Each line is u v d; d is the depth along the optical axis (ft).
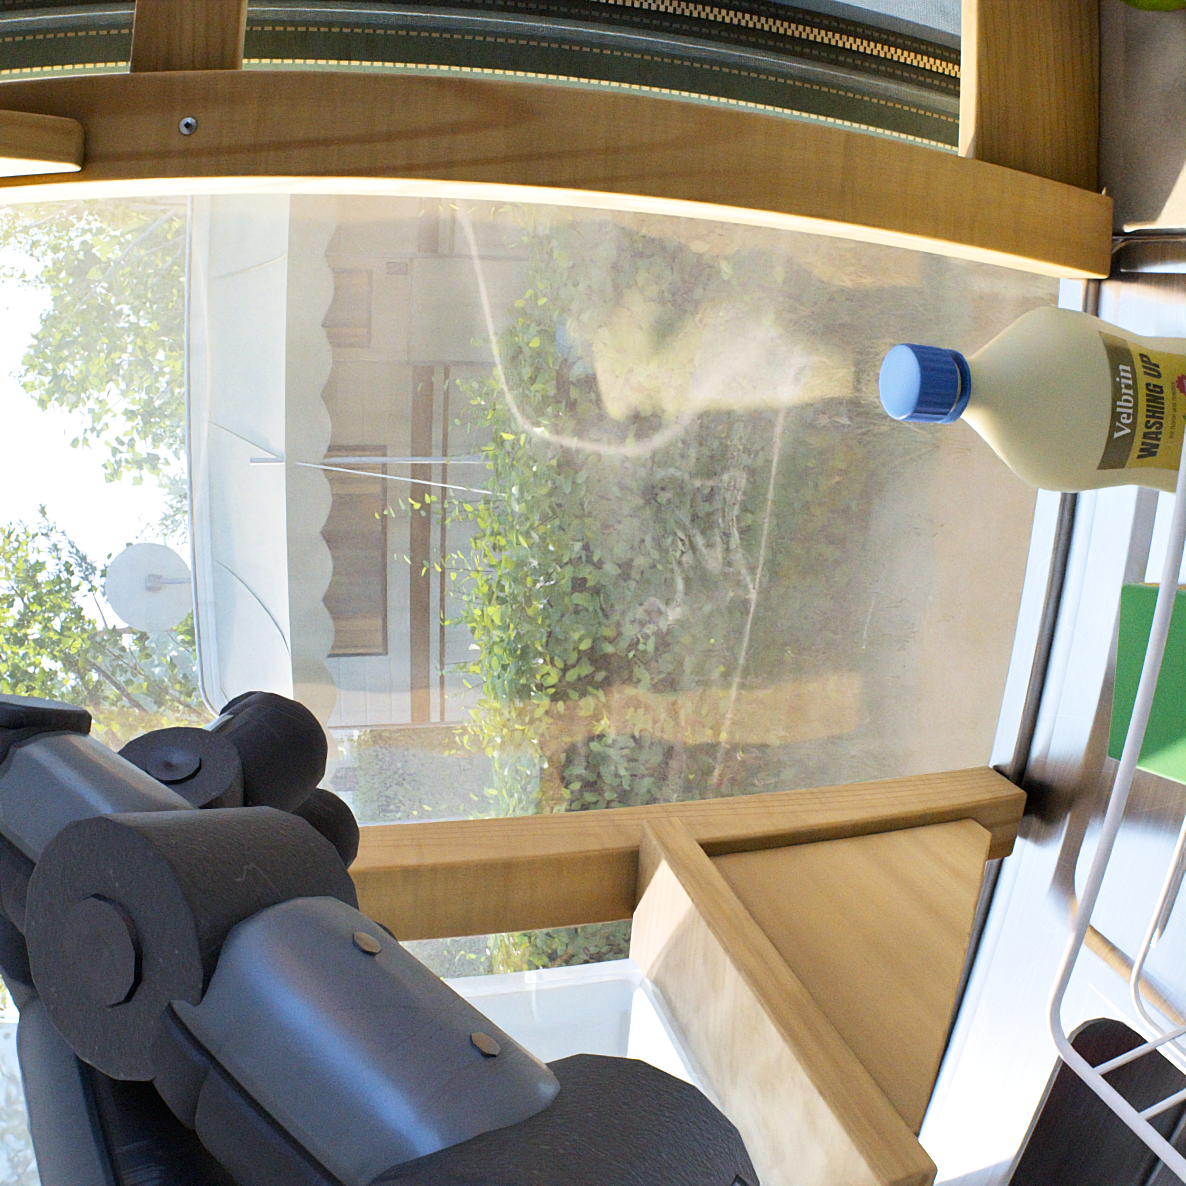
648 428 9.707
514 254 16.848
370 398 16.937
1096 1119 1.674
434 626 18.520
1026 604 1.678
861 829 1.566
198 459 16.393
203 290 15.550
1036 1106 1.614
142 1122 0.199
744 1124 1.055
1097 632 1.532
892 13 1.510
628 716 9.658
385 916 1.371
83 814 0.201
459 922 1.408
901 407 1.016
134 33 0.997
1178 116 1.229
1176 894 1.349
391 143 1.068
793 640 11.126
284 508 11.589
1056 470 1.051
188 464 16.320
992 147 1.361
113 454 123.122
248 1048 0.166
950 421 1.030
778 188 1.210
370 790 38.649
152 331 100.533
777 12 1.459
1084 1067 1.040
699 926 1.203
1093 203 1.345
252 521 14.102
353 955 0.187
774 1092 0.979
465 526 18.113
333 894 0.220
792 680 11.953
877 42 1.518
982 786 1.688
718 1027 1.139
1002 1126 1.708
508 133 1.101
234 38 1.035
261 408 12.593
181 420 136.833
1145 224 1.345
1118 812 1.024
